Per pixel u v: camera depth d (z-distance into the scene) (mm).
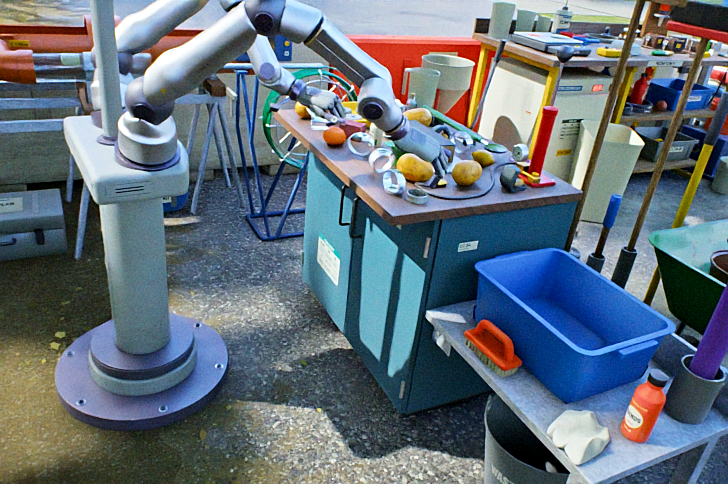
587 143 3340
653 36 3910
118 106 1577
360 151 1866
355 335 2118
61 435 1760
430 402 1922
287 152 2961
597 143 1915
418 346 1773
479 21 3715
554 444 1302
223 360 2048
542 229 1770
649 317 1502
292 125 2024
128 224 1677
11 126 2251
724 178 4126
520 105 3619
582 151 3428
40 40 2458
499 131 3819
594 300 1644
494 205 1621
